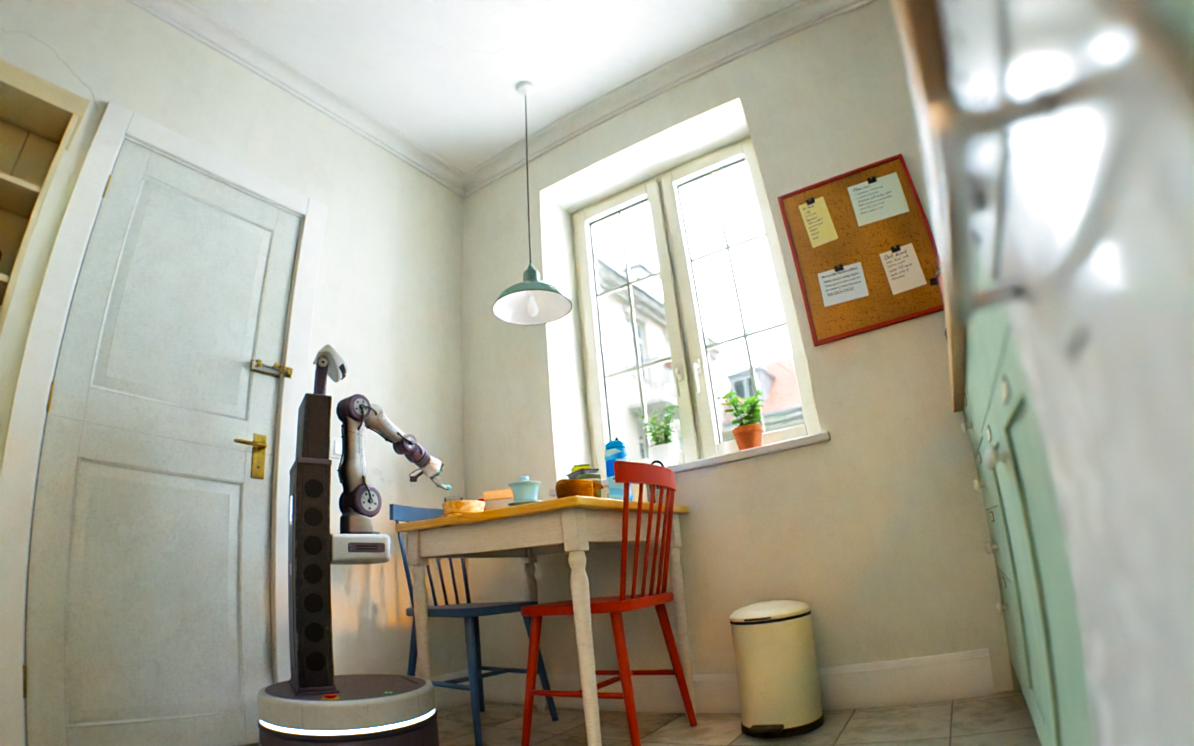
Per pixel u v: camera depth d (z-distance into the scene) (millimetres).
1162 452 188
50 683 1073
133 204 1603
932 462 1661
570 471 2515
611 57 2458
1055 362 348
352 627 1976
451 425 2726
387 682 1543
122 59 1594
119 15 1584
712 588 1951
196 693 1419
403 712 1341
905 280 1816
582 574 1472
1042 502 581
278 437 1926
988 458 775
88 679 1165
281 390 1987
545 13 2188
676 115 2530
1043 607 667
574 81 2579
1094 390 271
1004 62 248
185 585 1504
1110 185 179
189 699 1394
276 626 1705
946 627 1517
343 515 1624
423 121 2699
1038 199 282
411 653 1897
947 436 1653
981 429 1132
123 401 1476
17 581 1070
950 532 1582
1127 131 149
